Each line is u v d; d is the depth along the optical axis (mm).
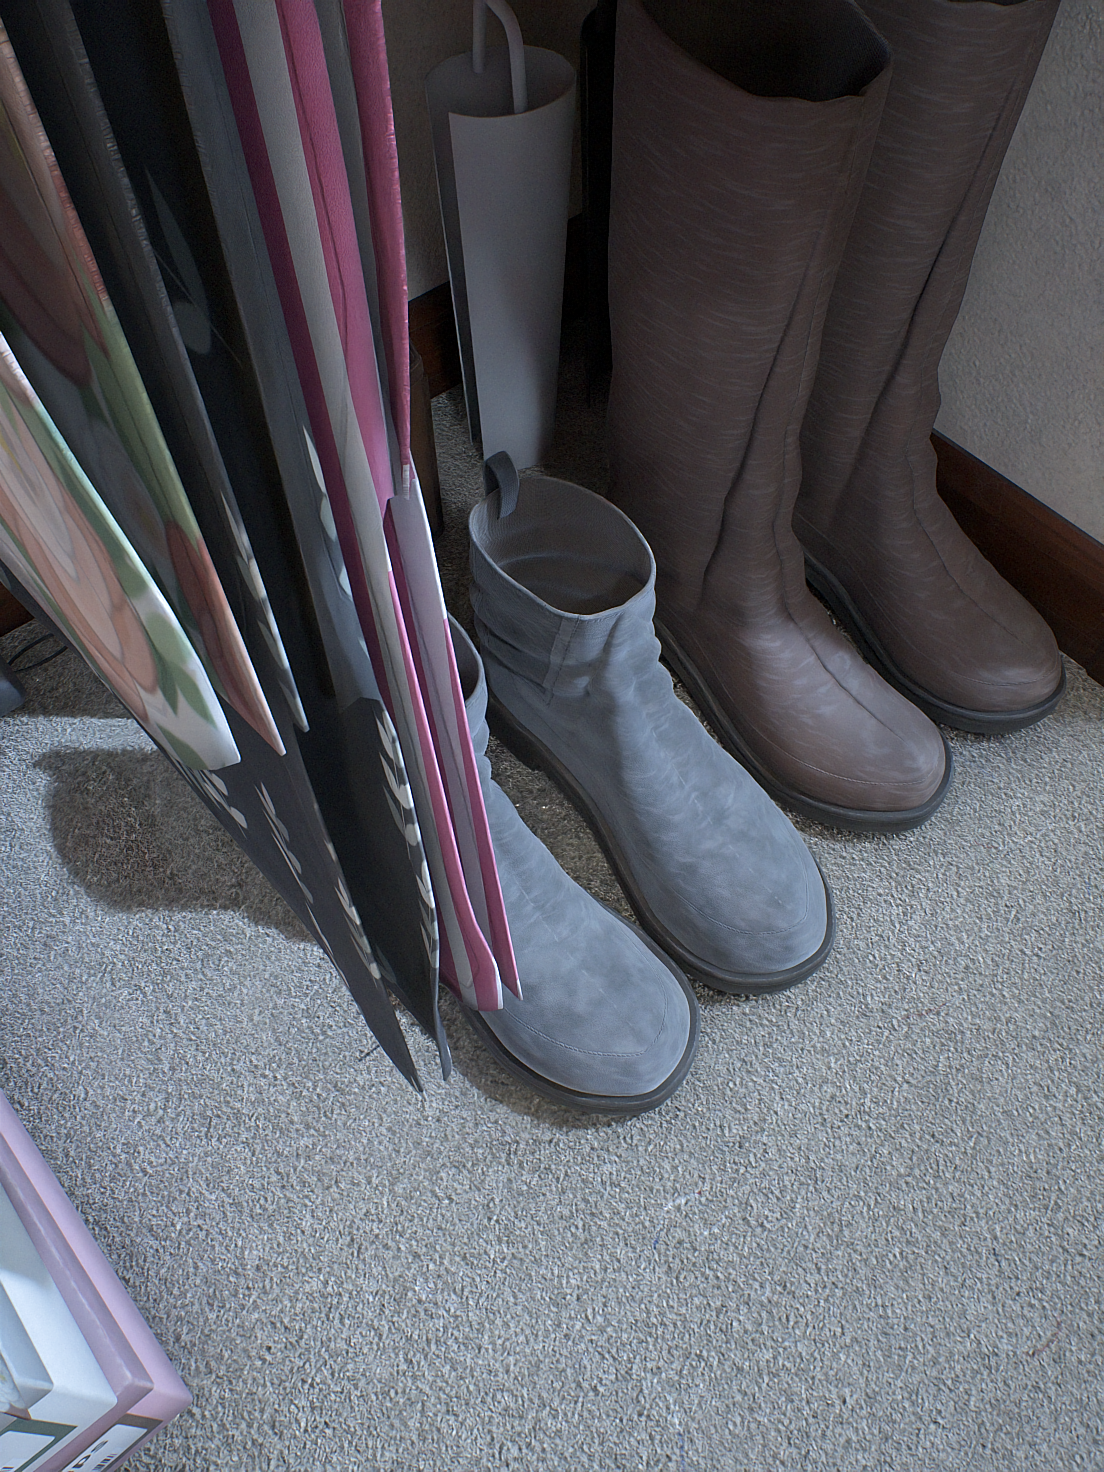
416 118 746
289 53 117
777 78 535
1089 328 647
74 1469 484
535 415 830
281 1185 596
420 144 761
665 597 726
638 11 470
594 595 676
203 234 137
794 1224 586
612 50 728
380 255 146
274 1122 612
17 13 106
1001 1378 550
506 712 708
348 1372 551
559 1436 537
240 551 153
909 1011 646
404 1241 582
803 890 632
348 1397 545
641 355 596
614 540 636
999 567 781
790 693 685
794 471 623
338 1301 567
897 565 728
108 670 179
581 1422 540
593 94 737
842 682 693
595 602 683
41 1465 438
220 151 112
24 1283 427
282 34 115
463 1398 545
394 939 311
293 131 123
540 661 629
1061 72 582
